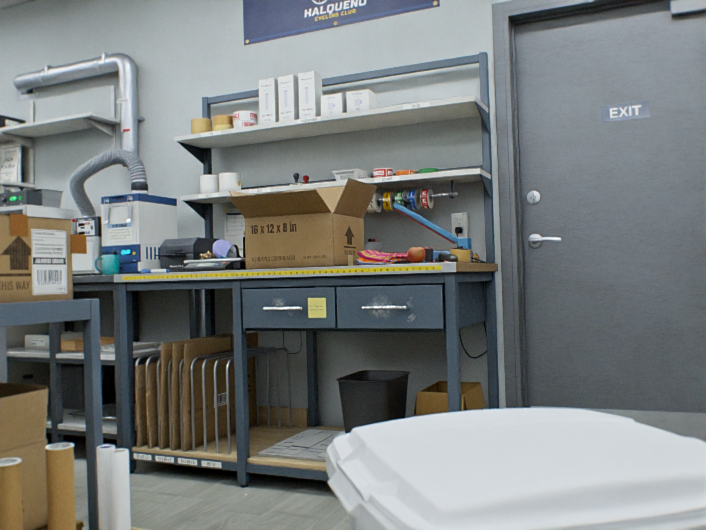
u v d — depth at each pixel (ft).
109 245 11.156
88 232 11.359
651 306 9.616
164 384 9.863
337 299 8.591
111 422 11.047
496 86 10.207
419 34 10.746
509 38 10.197
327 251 8.900
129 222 10.987
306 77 10.584
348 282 8.600
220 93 12.262
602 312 9.883
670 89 9.534
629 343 9.730
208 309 11.970
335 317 8.610
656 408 9.575
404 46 10.846
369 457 2.830
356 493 2.580
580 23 10.034
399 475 2.465
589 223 9.966
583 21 10.017
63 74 13.312
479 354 10.319
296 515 8.058
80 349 11.363
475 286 9.503
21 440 5.217
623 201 9.778
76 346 11.313
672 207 9.515
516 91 10.340
